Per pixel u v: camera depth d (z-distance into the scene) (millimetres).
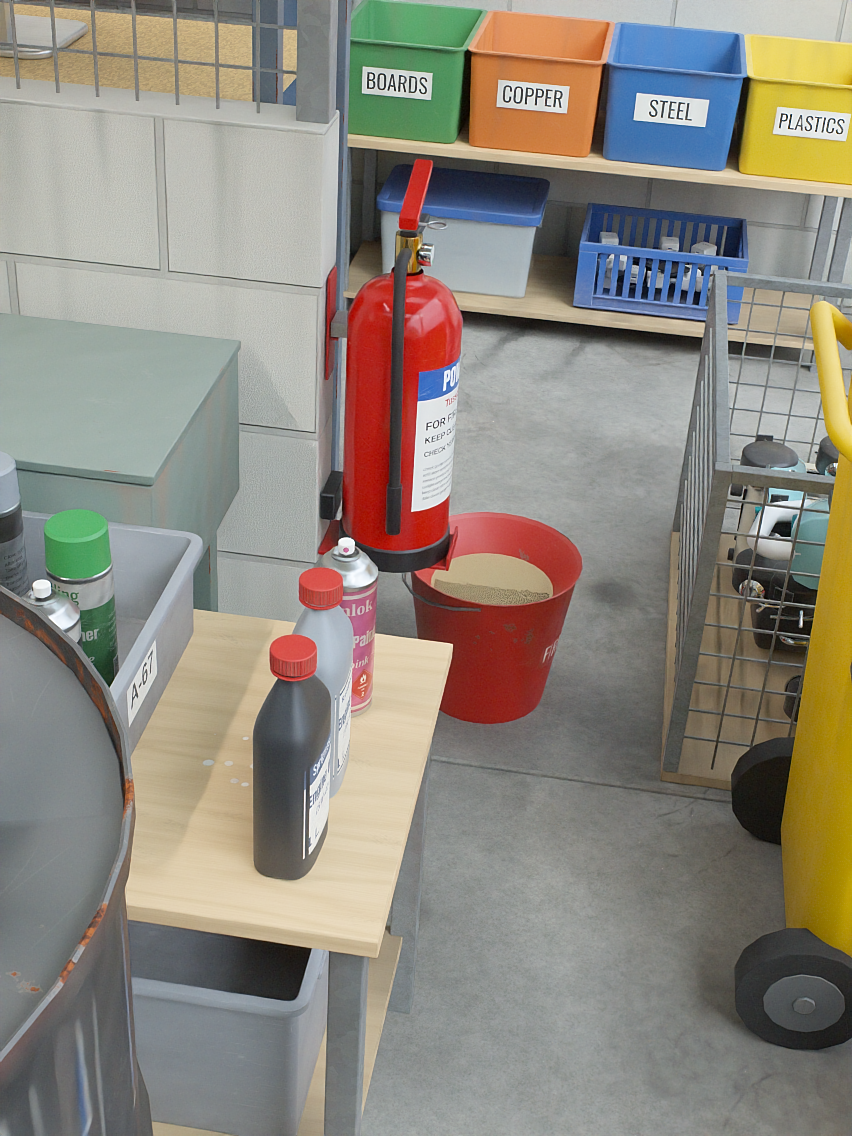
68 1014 715
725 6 3736
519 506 3093
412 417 1947
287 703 1305
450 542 2139
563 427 3399
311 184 1832
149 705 1559
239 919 1346
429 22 3807
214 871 1394
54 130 1846
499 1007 1992
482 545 2550
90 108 1825
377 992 1826
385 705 1616
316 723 1322
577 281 3737
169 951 1857
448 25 3803
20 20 2184
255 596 2157
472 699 2459
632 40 3755
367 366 1924
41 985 698
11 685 884
